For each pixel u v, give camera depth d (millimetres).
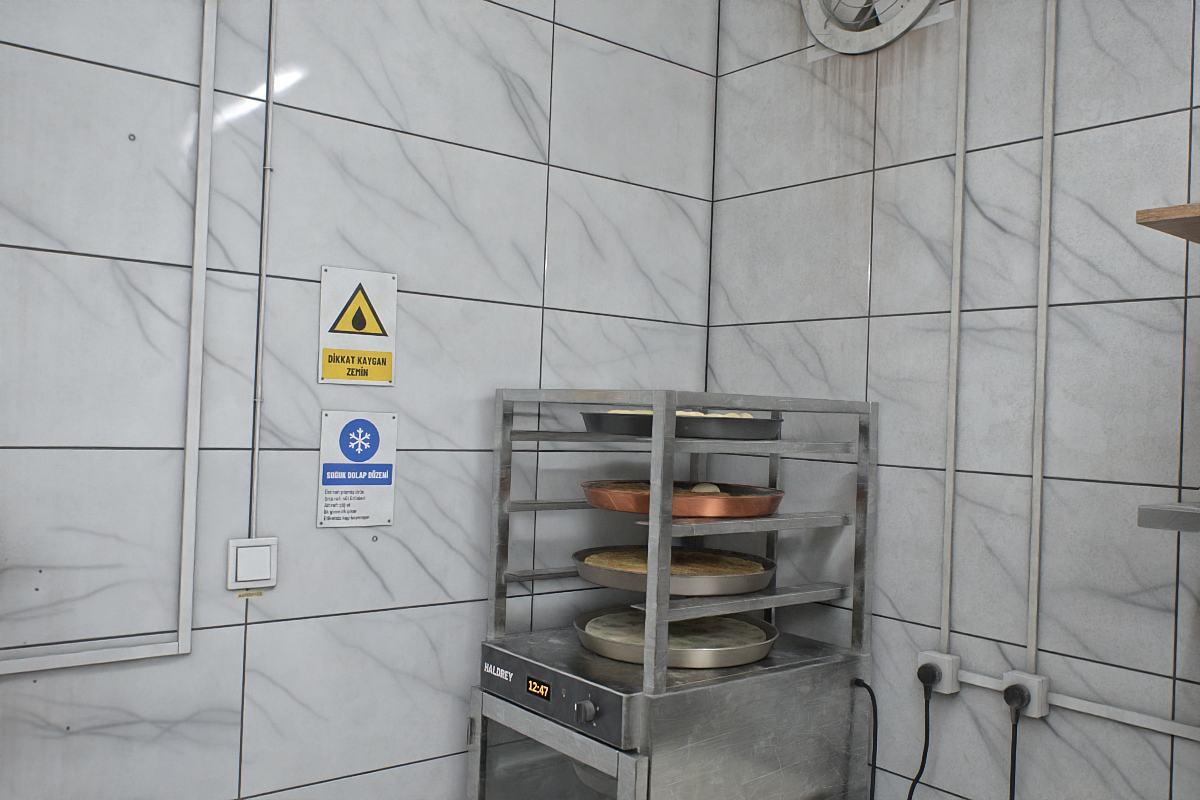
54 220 1539
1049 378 1761
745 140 2346
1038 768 1751
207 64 1666
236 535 1720
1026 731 1770
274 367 1757
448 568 1980
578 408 2177
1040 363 1765
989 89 1869
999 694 1812
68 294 1553
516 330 2074
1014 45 1834
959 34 1922
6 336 1501
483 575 2031
